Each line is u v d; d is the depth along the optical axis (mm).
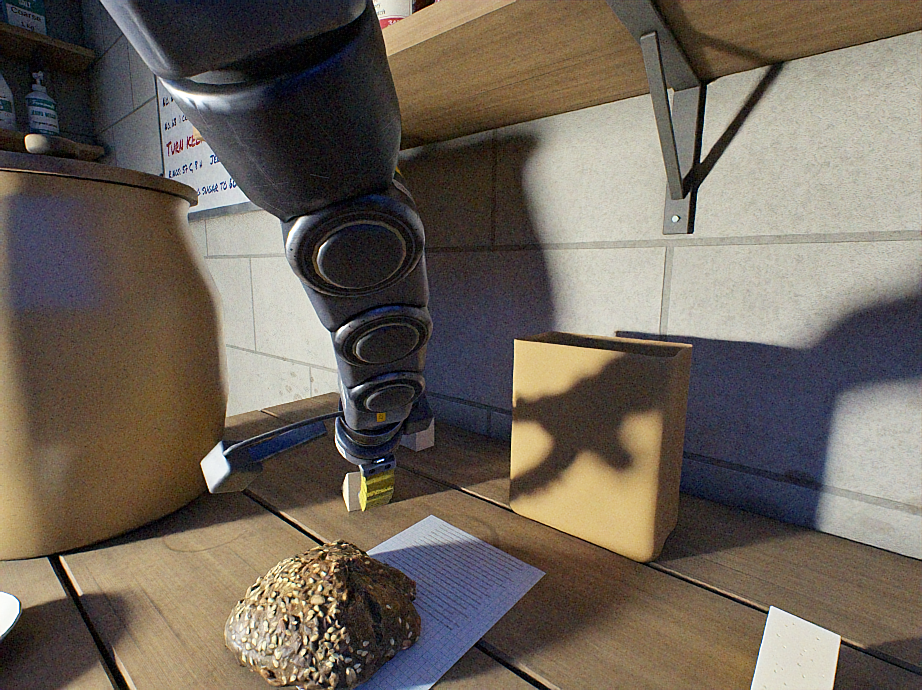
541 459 407
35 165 319
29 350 319
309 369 913
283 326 957
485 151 588
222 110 100
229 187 1001
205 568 347
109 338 347
